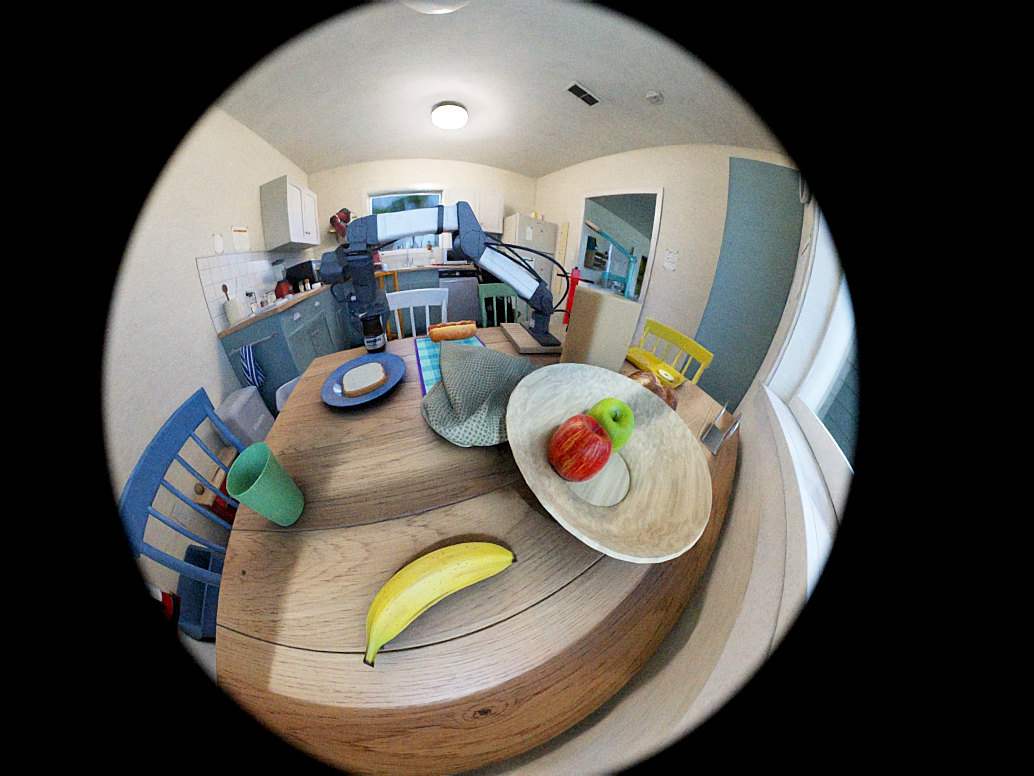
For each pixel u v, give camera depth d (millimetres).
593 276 3680
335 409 318
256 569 82
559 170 1798
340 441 261
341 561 133
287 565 106
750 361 398
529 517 195
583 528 128
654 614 80
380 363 438
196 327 331
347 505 185
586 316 329
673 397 287
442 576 120
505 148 1465
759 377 318
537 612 114
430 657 79
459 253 403
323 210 1557
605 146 950
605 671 53
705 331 642
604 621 94
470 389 344
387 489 212
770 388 202
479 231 348
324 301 1395
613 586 120
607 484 214
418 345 539
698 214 637
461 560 131
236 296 586
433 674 66
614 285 3716
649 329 789
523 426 226
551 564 151
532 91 506
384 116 698
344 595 107
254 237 679
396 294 721
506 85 478
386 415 316
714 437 258
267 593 70
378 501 198
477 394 342
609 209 2707
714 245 634
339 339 1793
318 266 1415
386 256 2340
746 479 152
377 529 171
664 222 976
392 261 2431
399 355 496
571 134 952
